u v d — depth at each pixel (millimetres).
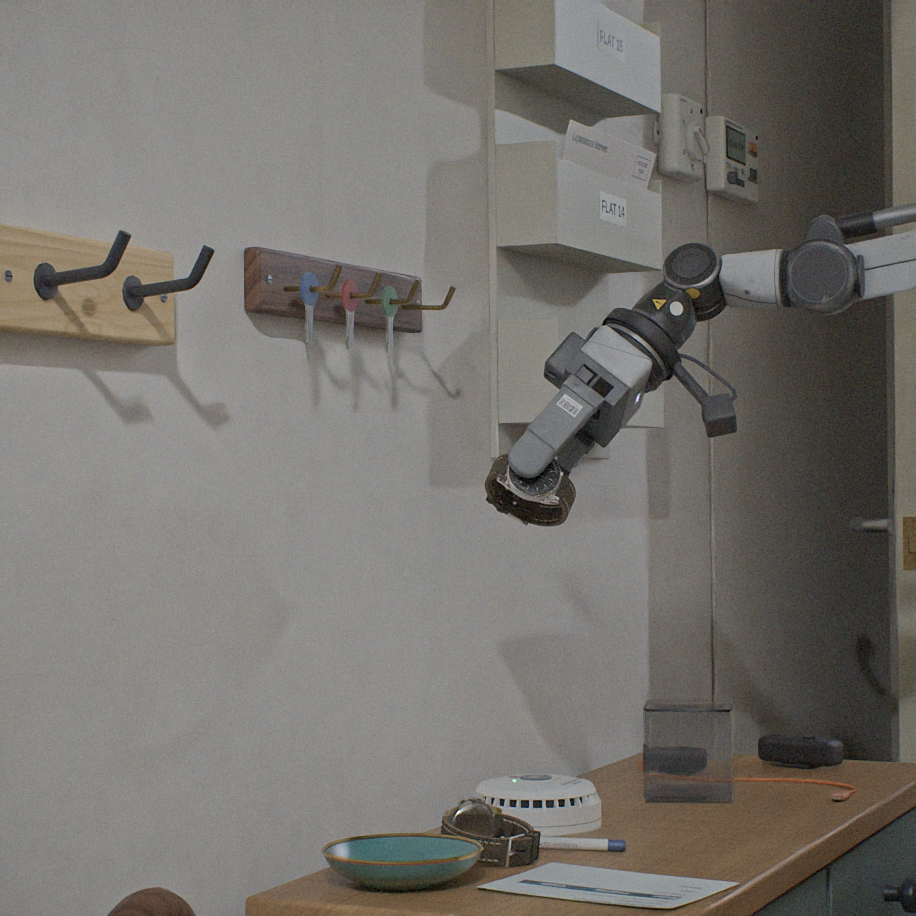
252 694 1450
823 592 2832
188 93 1385
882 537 3145
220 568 1413
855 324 3012
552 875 1455
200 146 1398
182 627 1369
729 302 1643
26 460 1219
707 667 2370
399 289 1636
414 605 1684
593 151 1881
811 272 1592
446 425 1744
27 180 1224
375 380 1627
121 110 1313
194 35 1393
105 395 1293
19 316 1189
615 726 2099
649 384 1610
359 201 1606
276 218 1489
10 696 1202
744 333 2518
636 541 2162
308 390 1529
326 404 1553
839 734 2898
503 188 1822
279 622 1485
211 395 1406
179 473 1368
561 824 1615
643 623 2178
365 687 1605
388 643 1641
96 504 1282
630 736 2138
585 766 2022
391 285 1623
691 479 2328
